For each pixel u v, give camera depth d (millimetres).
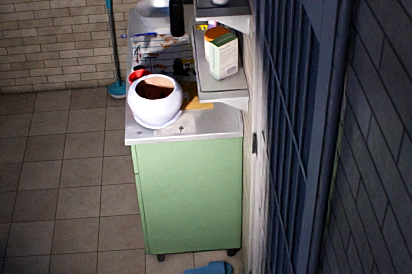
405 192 794
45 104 4358
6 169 3867
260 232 2542
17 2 4025
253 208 2617
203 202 3006
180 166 2848
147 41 3306
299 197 1638
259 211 2477
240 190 2973
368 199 959
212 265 3186
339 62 1004
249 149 2561
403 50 764
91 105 4332
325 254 1286
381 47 846
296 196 1639
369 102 921
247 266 2993
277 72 1827
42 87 4463
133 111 2722
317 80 1287
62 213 3575
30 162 3910
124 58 4364
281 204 1928
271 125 1976
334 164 1162
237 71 2531
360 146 984
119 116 4230
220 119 2800
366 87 930
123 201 3635
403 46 763
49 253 3355
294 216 1687
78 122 4196
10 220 3542
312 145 1383
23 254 3352
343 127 1079
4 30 4147
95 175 3805
